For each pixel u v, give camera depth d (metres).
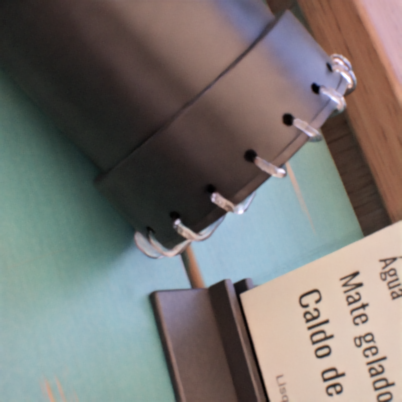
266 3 0.383
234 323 0.243
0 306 0.196
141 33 0.185
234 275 0.272
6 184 0.215
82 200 0.234
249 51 0.188
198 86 0.189
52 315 0.207
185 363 0.230
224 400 0.236
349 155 0.374
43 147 0.232
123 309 0.227
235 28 0.193
